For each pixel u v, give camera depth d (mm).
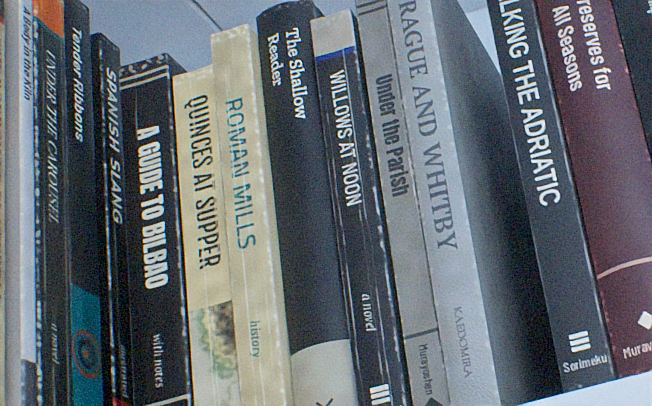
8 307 438
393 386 445
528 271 560
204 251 494
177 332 481
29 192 460
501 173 561
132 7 647
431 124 480
